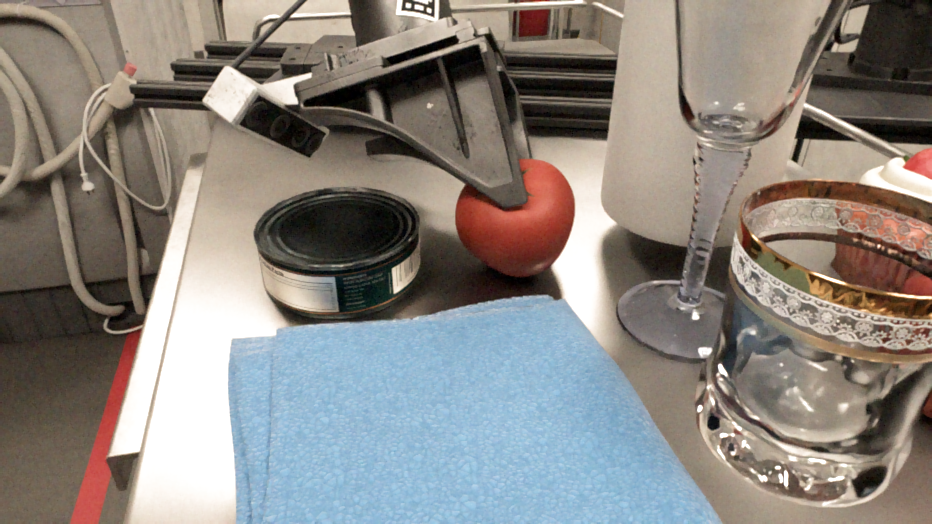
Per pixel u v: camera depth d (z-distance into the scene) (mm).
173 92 577
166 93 578
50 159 1392
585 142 524
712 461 252
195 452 255
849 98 533
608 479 230
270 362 286
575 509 221
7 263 1525
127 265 1595
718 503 236
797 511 233
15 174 1354
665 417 271
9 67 1262
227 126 552
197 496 238
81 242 1538
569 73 612
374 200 370
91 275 1587
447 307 336
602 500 223
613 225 409
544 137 532
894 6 524
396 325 304
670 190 337
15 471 1311
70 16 1291
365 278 316
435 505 223
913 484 243
